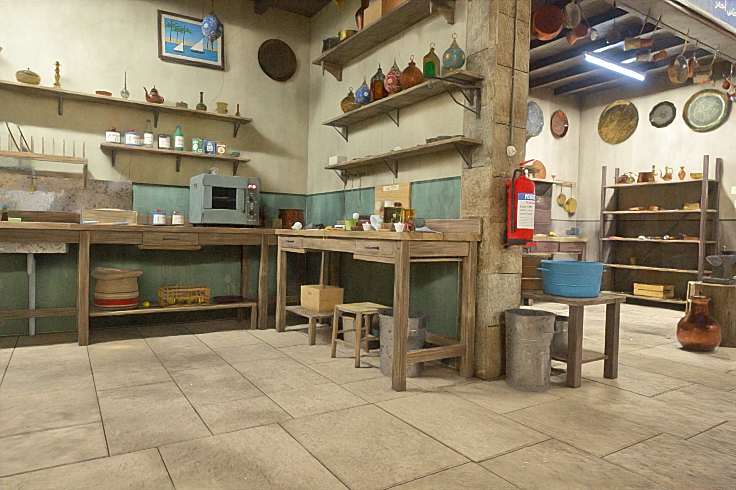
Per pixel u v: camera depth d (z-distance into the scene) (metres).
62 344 3.416
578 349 2.717
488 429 2.113
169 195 4.196
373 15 3.500
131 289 3.652
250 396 2.452
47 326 3.754
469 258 2.830
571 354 2.732
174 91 4.186
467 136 2.968
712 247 5.750
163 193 4.170
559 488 1.632
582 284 2.819
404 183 3.468
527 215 2.732
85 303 3.382
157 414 2.184
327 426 2.099
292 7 4.634
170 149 4.187
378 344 3.661
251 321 4.088
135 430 2.006
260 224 4.629
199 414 2.206
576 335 2.707
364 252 2.873
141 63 4.039
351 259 4.141
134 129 4.029
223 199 4.353
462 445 1.945
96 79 3.868
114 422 2.082
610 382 2.854
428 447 1.919
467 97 2.905
